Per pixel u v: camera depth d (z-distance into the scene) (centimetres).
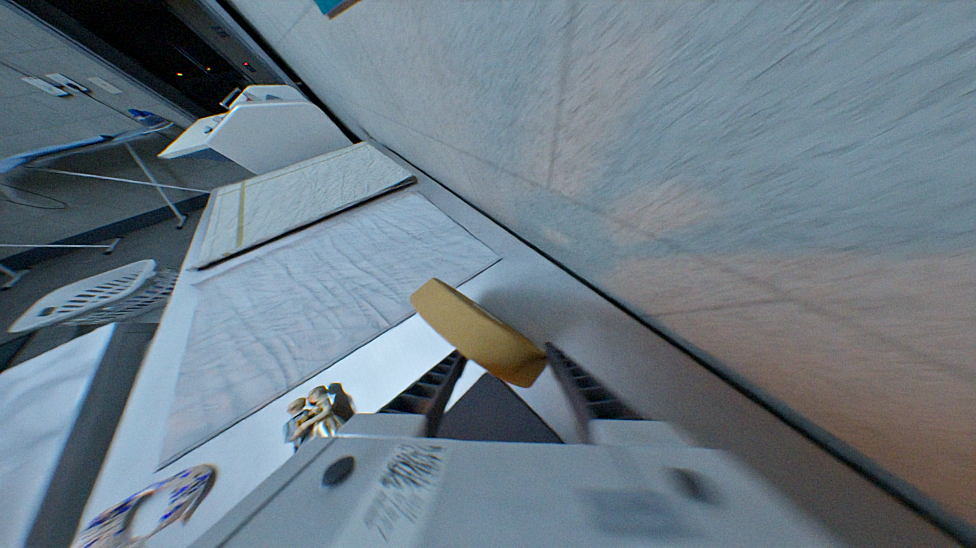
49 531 19.8
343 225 43.7
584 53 10.3
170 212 217.6
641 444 5.7
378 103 45.3
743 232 10.9
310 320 29.4
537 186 22.4
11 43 124.7
